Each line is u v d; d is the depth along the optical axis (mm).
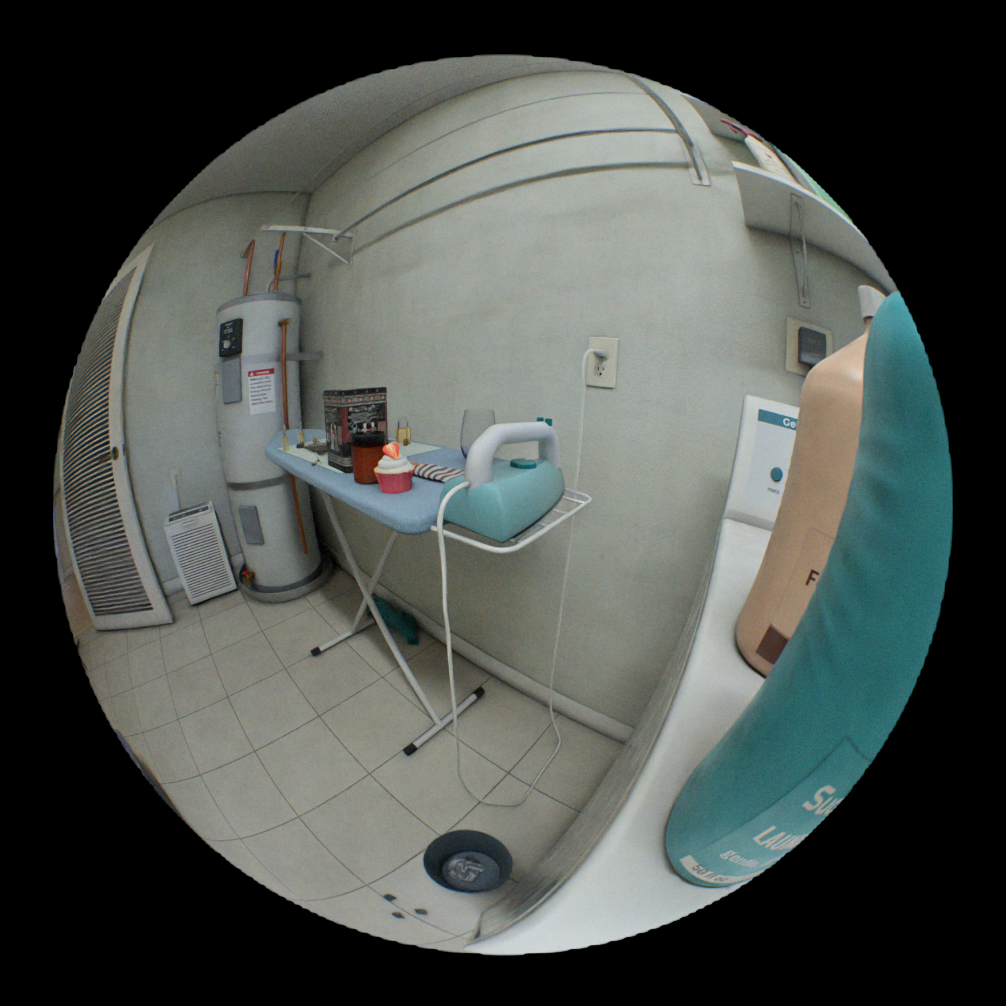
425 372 1047
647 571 773
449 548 1202
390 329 1101
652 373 646
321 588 1668
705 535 665
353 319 1230
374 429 667
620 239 578
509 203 691
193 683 866
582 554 876
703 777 83
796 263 357
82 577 600
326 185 1170
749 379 524
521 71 321
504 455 945
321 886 301
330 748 835
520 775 833
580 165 539
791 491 153
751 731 68
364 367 1252
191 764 505
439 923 277
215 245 973
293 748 791
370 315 1153
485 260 796
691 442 637
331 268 1263
